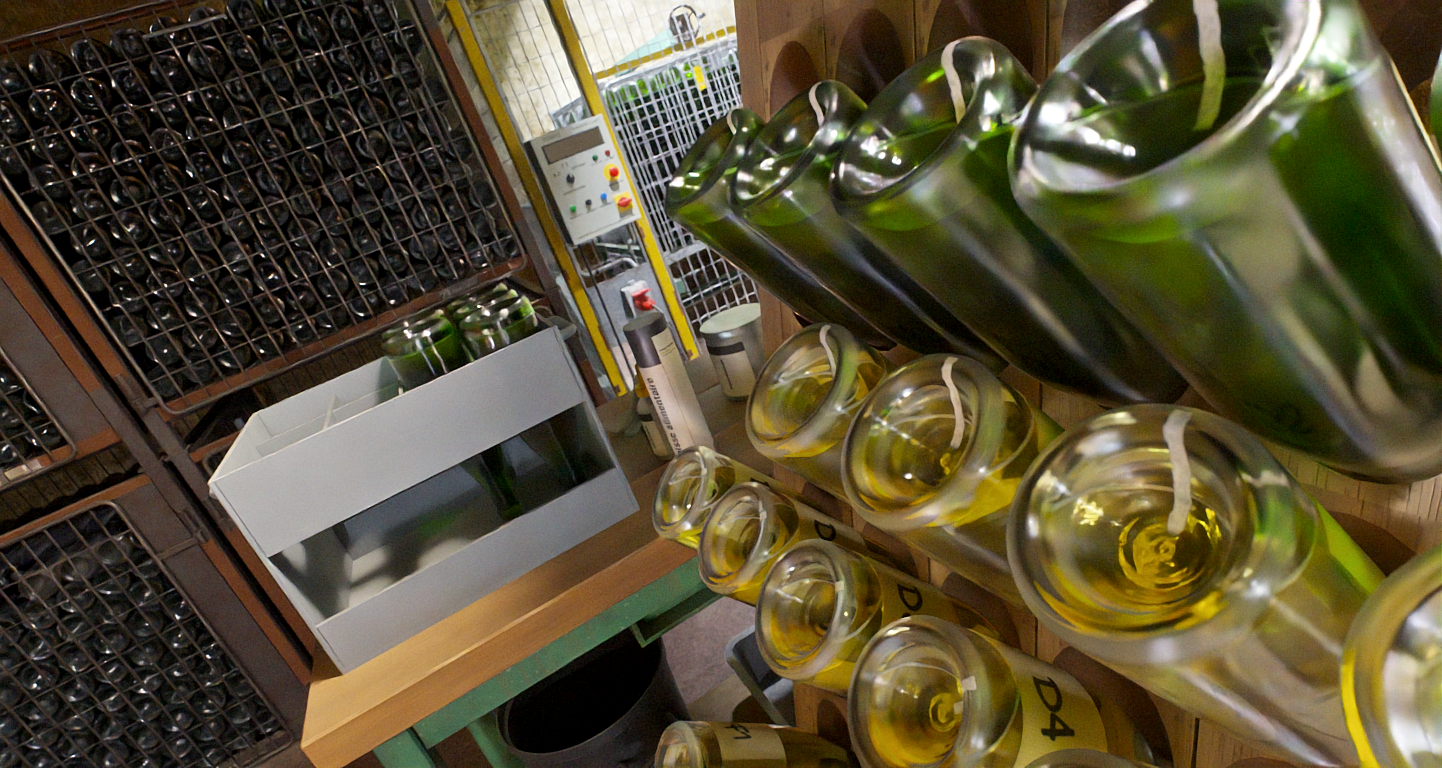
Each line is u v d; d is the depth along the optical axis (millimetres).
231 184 1926
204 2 2748
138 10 1753
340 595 955
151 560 1980
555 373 870
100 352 1848
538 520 899
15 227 1732
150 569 2027
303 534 789
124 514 1929
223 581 2074
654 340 864
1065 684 384
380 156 2044
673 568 889
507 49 4676
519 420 863
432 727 851
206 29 1849
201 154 1874
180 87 1830
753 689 1360
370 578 1022
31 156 1741
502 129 2757
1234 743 362
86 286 1834
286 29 1896
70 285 1812
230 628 2107
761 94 656
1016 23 413
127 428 1907
